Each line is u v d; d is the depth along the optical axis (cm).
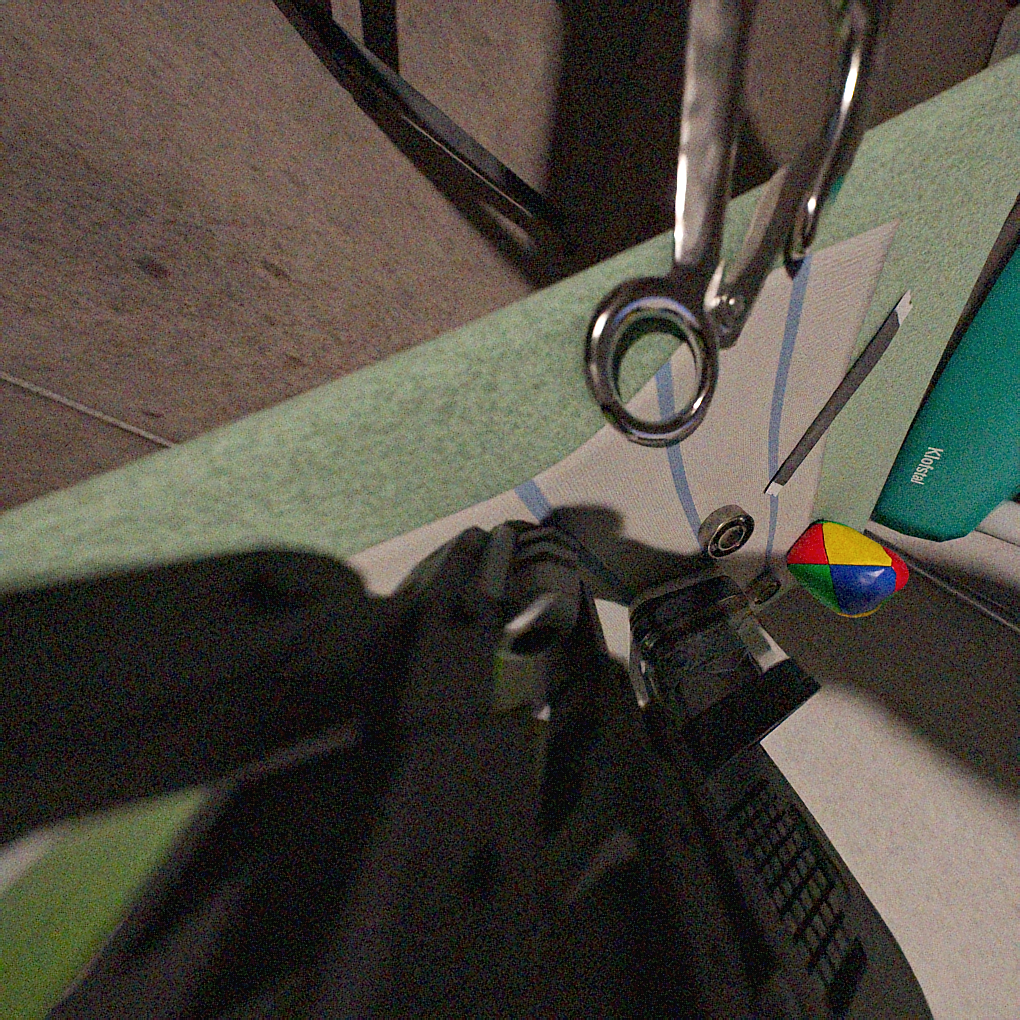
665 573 14.2
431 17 43.9
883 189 7.7
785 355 9.3
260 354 53.9
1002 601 29.9
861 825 22.9
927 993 18.0
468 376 5.8
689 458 10.1
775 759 27.1
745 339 8.2
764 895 5.1
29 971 5.9
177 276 46.4
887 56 73.3
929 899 19.9
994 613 28.0
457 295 60.7
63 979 6.1
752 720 8.8
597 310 5.6
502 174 46.7
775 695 9.6
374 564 7.0
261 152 43.8
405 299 57.7
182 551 5.4
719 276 6.3
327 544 6.4
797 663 11.1
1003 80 7.8
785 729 28.4
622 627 15.3
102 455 53.2
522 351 5.9
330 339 56.4
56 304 44.0
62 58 36.5
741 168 71.5
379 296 56.0
